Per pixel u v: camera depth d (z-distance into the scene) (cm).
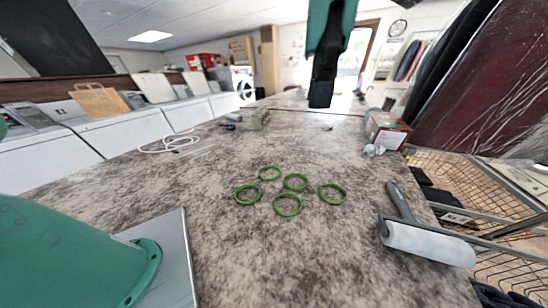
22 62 105.7
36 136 82.9
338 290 18.2
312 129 69.8
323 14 12.0
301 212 29.4
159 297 17.3
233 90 244.1
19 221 9.8
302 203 31.4
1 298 9.0
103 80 138.4
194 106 177.1
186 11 207.1
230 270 20.8
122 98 140.1
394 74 267.9
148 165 47.8
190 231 26.5
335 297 17.7
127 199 34.3
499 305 29.6
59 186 39.8
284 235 25.3
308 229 26.0
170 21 239.1
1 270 8.8
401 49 241.9
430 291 17.5
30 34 97.0
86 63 124.1
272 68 339.6
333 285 18.7
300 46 303.3
